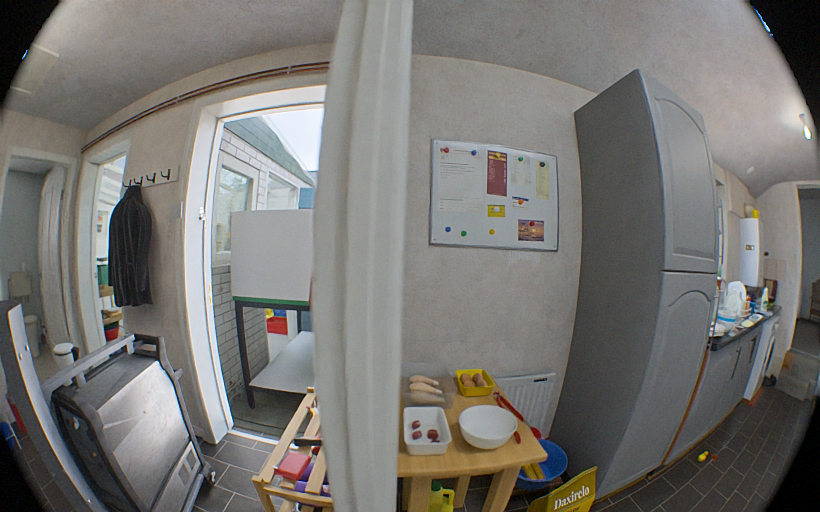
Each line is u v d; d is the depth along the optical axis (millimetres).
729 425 724
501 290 1199
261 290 1664
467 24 905
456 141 1131
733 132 763
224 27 764
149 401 638
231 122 1584
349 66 323
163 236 1134
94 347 1247
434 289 1191
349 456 370
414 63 1103
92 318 1272
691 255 660
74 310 1105
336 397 360
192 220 1196
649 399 695
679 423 727
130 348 685
